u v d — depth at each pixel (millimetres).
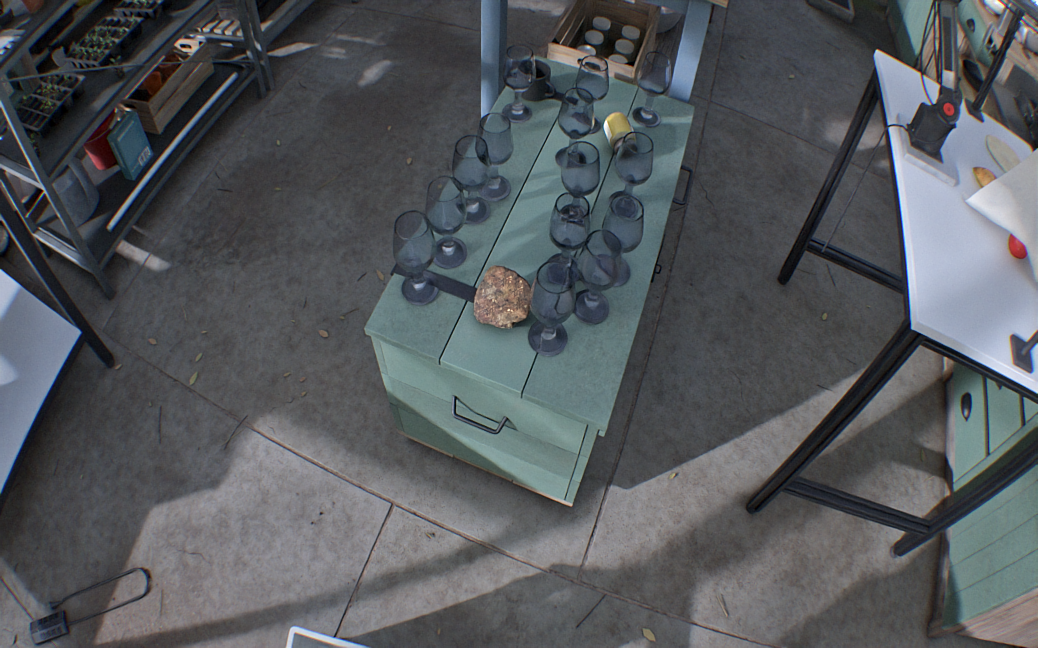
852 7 3112
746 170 2300
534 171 1439
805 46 2876
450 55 2591
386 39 2659
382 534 1552
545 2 2868
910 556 1518
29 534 1408
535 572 1519
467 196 1391
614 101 1592
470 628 1438
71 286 1906
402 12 2789
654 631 1442
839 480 1655
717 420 1752
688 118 1577
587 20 2250
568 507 1611
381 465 1648
